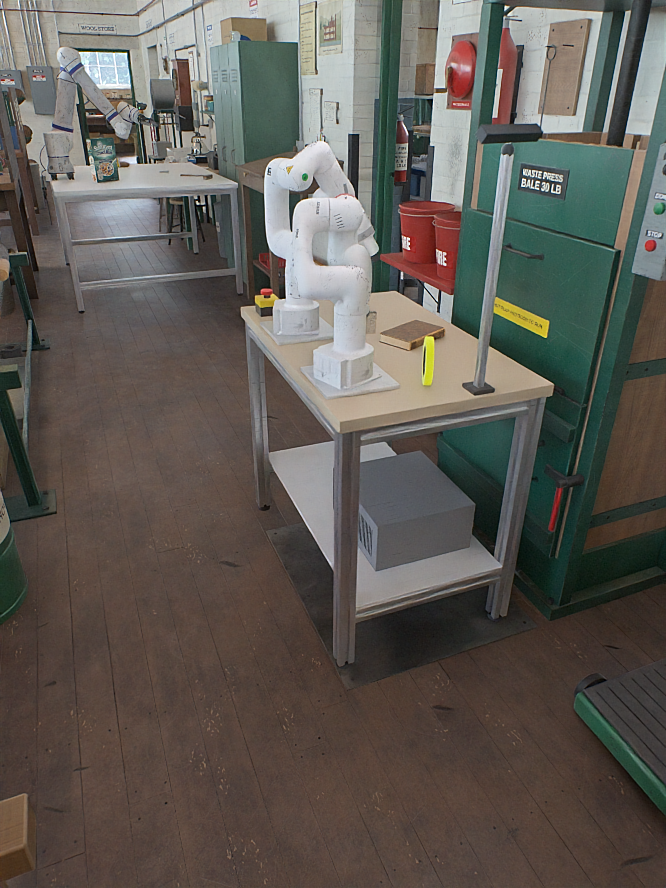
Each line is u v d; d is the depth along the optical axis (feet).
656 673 5.687
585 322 5.514
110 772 5.220
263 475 8.258
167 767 5.264
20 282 13.108
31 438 10.175
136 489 8.903
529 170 5.924
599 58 6.786
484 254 6.688
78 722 5.629
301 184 5.792
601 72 6.794
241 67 15.958
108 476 9.197
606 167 5.102
